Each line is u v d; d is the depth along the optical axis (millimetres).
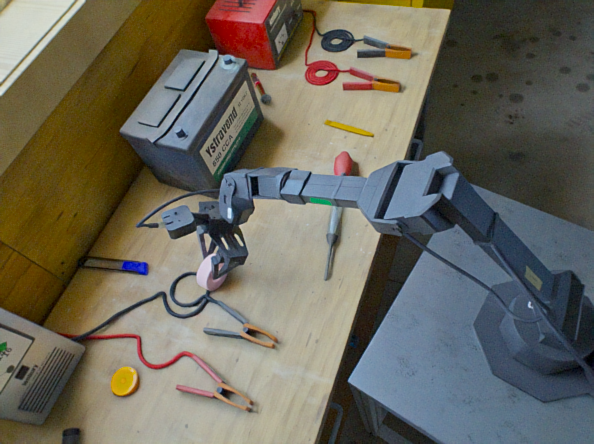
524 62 2226
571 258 810
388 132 1014
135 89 1024
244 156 1050
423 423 714
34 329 733
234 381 786
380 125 1029
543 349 665
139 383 813
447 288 820
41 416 790
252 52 1150
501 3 2477
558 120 2014
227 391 779
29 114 774
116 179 1032
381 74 1112
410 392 741
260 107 1124
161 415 777
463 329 778
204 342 832
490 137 2029
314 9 1293
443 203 506
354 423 1521
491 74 2222
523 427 688
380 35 1187
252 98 1017
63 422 800
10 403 721
